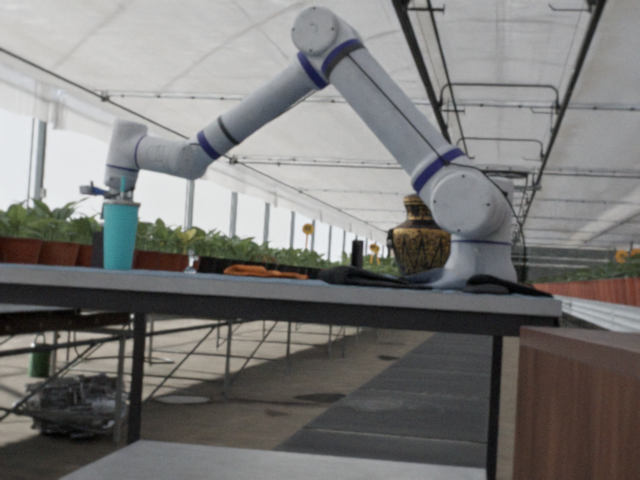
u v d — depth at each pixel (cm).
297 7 734.3
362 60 260.8
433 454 492.0
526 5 696.0
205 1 733.6
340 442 511.7
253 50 884.1
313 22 263.1
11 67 1027.8
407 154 254.1
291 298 159.4
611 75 901.5
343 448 494.3
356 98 260.2
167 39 864.1
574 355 115.6
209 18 780.9
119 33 851.9
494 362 336.4
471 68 905.5
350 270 180.9
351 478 310.0
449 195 246.7
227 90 1094.1
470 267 261.1
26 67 1017.8
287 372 831.0
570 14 711.8
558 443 119.7
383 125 256.7
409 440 531.1
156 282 162.7
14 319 386.6
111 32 850.1
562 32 762.6
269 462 328.4
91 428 471.3
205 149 292.4
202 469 310.6
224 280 161.2
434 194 248.2
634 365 96.8
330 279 183.0
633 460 95.6
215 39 854.0
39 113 1100.8
